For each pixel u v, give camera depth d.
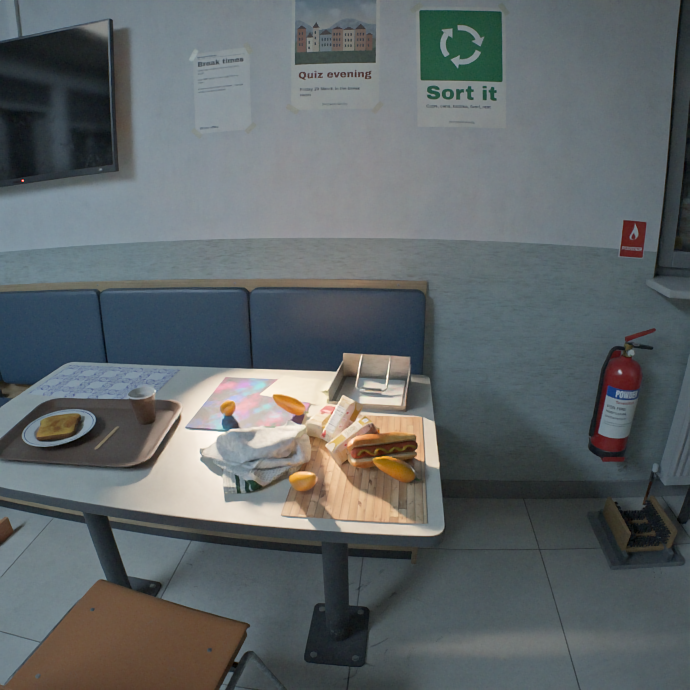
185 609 0.977
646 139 1.494
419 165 1.622
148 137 1.662
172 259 1.825
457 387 1.899
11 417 1.174
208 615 0.967
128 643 0.876
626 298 1.705
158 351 1.897
